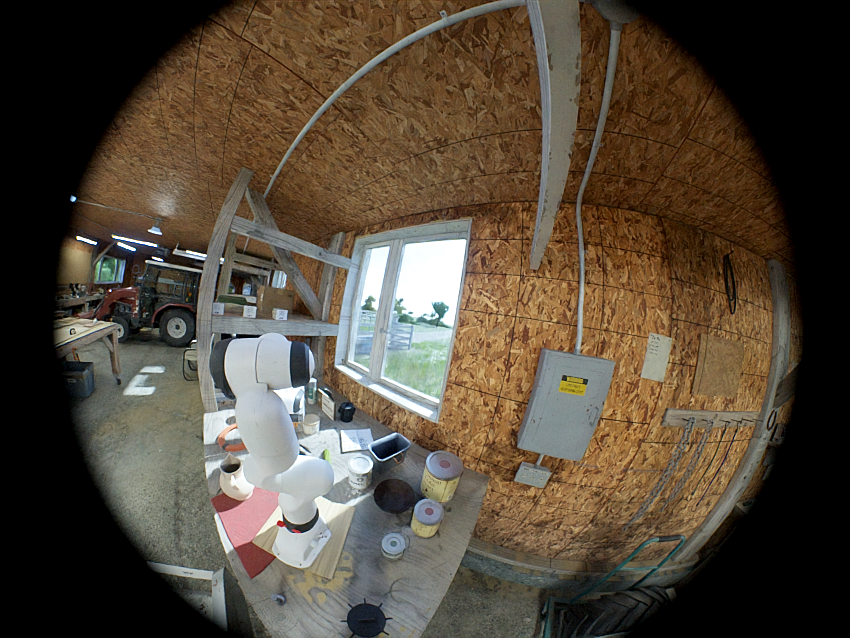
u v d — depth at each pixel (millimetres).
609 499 337
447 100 311
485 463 710
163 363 1030
